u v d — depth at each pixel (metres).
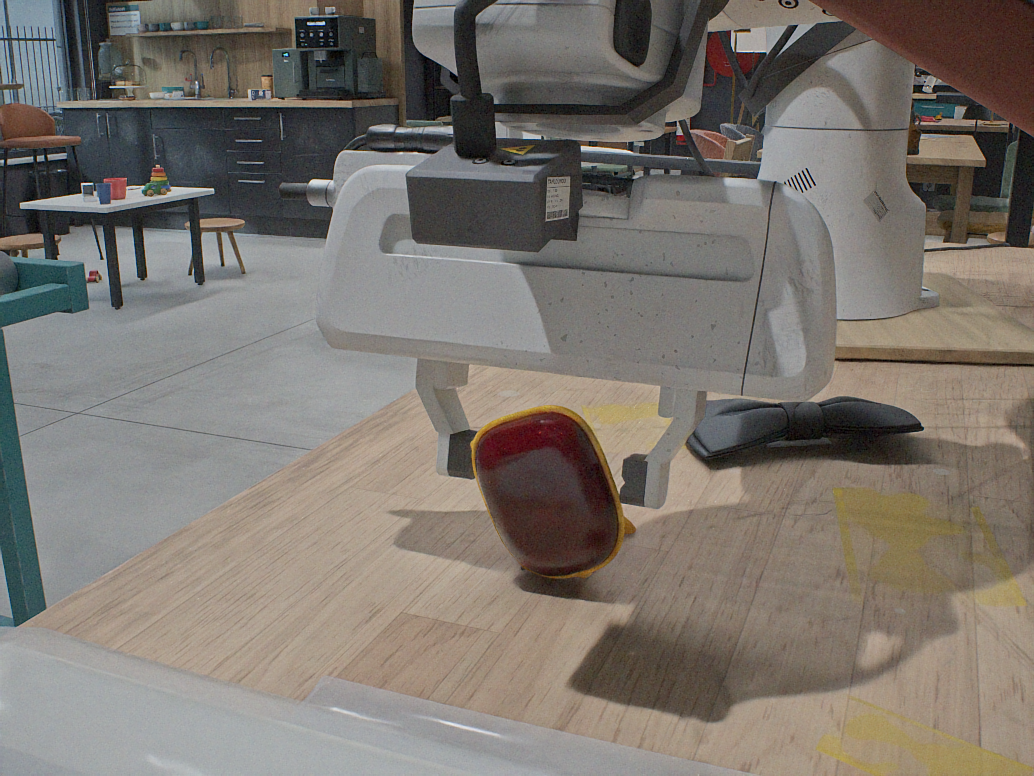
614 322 0.367
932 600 0.386
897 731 0.307
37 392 3.591
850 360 0.711
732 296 0.352
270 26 7.123
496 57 0.317
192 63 7.447
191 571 0.410
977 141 7.662
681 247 0.360
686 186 0.345
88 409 3.407
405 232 0.397
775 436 0.531
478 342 0.386
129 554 2.375
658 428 0.576
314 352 4.099
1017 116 0.078
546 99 0.356
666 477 0.387
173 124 6.958
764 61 0.754
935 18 0.079
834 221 0.763
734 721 0.315
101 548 2.404
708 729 0.311
